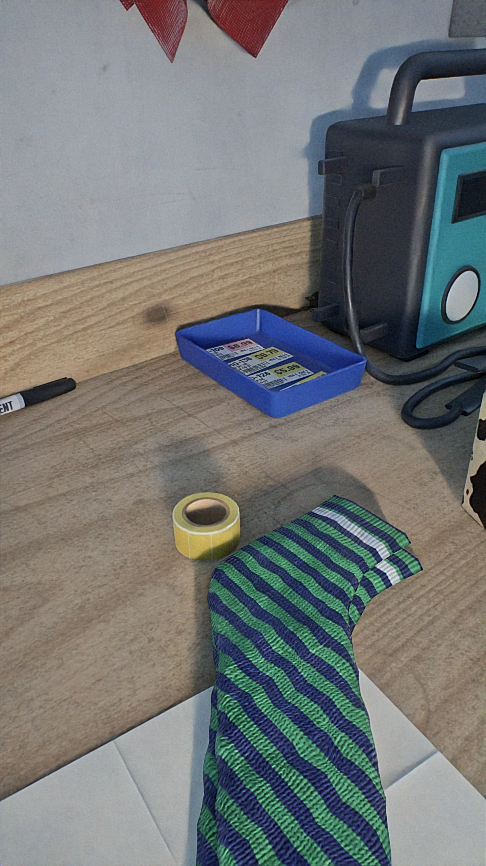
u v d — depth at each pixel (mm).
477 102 794
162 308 622
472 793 272
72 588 378
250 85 597
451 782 276
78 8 484
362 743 275
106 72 515
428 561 391
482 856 252
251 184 642
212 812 259
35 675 328
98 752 291
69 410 557
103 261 580
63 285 552
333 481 462
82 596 373
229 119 598
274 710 289
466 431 515
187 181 598
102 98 521
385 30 665
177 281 620
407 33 684
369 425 526
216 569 366
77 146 525
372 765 269
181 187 597
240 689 298
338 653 314
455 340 663
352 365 556
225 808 254
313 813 251
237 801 255
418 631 347
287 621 332
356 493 450
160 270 603
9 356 548
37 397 562
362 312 628
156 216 594
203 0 538
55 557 401
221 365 569
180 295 628
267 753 272
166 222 602
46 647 342
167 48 513
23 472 479
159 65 538
